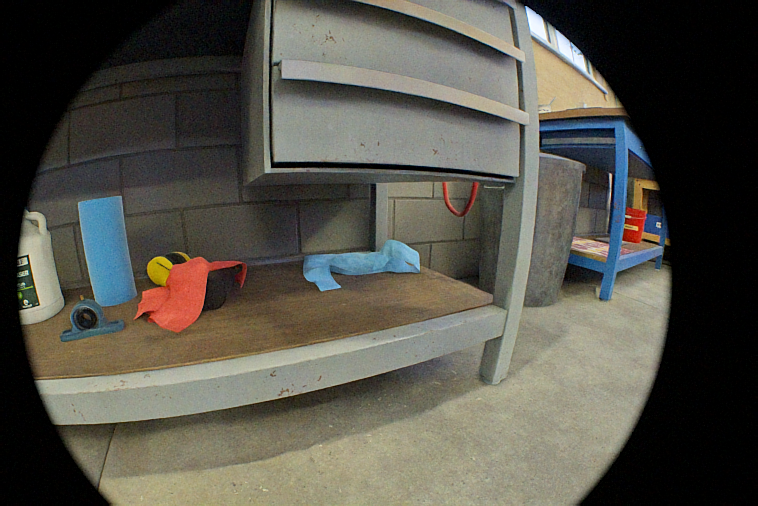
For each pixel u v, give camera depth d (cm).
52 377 31.0
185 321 52.3
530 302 105.5
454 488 38.1
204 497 35.9
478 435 48.5
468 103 37.2
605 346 72.0
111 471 36.1
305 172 35.9
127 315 54.7
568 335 81.6
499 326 56.6
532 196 50.1
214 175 89.9
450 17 32.2
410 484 39.8
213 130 85.5
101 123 69.8
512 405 55.2
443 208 127.5
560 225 93.3
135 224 83.8
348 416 55.9
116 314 54.9
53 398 27.8
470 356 75.4
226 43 65.5
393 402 59.6
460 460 43.4
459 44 36.7
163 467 40.1
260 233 101.1
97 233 54.5
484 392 60.5
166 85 75.0
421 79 36.2
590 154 119.9
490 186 106.1
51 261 52.4
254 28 38.7
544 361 69.5
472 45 37.5
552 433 45.4
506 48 37.0
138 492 33.8
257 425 52.9
